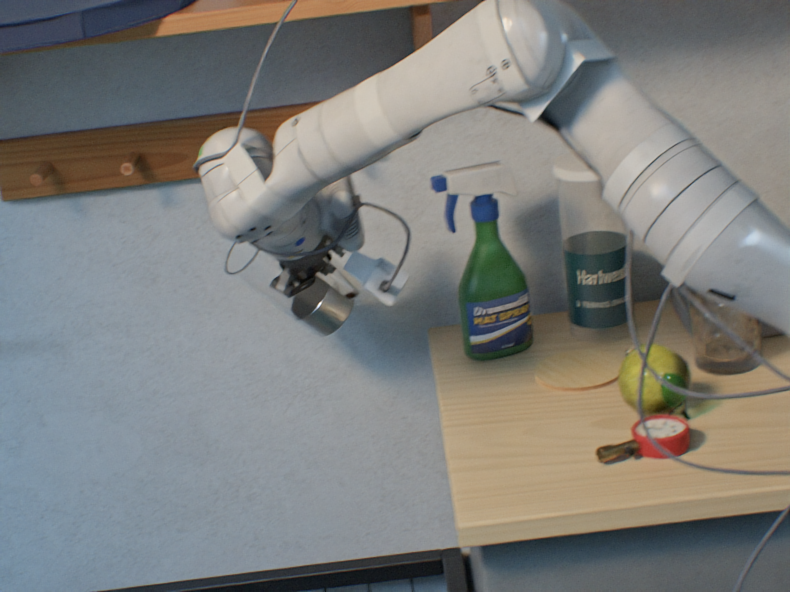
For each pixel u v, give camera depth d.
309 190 1.721
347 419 2.311
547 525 1.803
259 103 2.159
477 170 2.073
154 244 2.218
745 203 1.523
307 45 2.137
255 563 2.380
